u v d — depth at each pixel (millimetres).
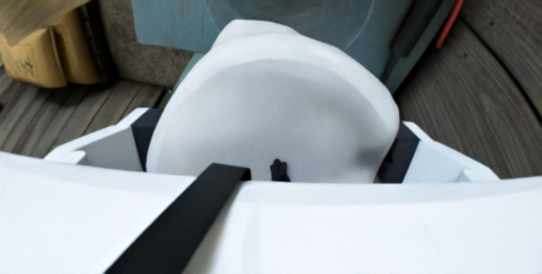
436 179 61
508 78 140
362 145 61
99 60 1201
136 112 72
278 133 61
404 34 227
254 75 52
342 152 64
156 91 1472
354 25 251
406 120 304
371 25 247
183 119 53
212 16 262
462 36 203
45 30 769
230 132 58
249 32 97
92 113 1251
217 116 56
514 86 133
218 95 54
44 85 940
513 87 134
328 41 274
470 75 192
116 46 1248
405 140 65
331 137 62
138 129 64
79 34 962
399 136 67
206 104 54
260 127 60
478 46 179
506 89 143
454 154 57
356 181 72
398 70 290
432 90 255
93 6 966
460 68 207
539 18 91
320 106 56
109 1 994
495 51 156
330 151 64
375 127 54
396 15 230
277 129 60
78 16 902
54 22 810
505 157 139
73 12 846
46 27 821
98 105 1296
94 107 1279
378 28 248
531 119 114
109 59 1308
